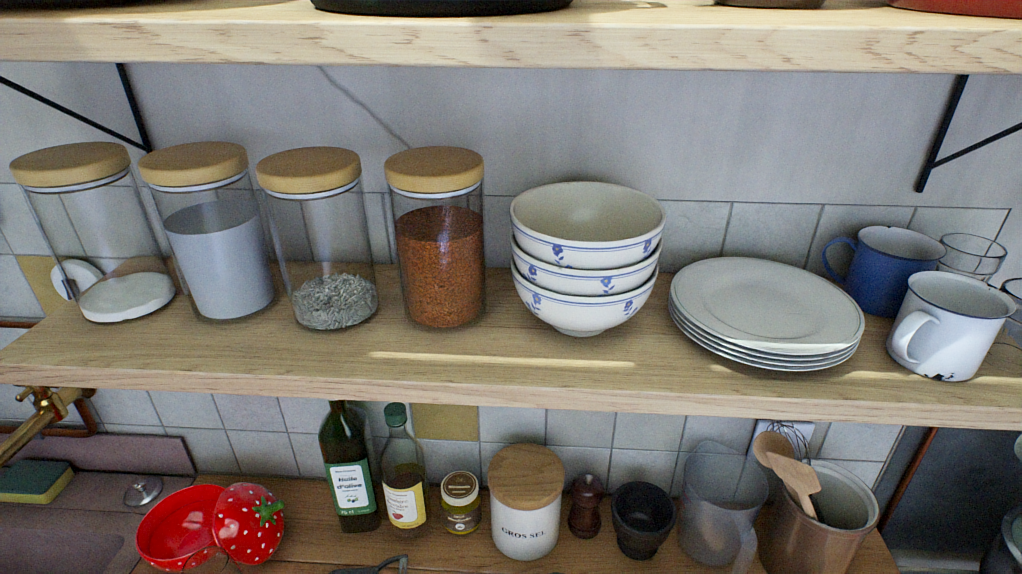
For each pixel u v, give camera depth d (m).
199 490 0.903
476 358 0.578
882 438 0.864
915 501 0.923
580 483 0.859
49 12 0.405
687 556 0.868
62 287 0.775
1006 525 0.796
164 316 0.643
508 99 0.635
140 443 0.963
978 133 0.622
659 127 0.640
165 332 0.617
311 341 0.603
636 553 0.858
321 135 0.670
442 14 0.377
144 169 0.541
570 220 0.642
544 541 0.845
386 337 0.609
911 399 0.527
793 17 0.385
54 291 0.817
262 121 0.666
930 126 0.621
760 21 0.363
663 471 0.932
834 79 0.602
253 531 0.817
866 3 0.489
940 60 0.352
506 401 0.551
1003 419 0.523
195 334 0.614
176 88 0.652
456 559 0.863
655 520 0.884
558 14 0.400
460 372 0.559
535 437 0.910
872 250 0.623
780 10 0.430
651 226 0.588
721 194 0.677
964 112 0.611
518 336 0.612
